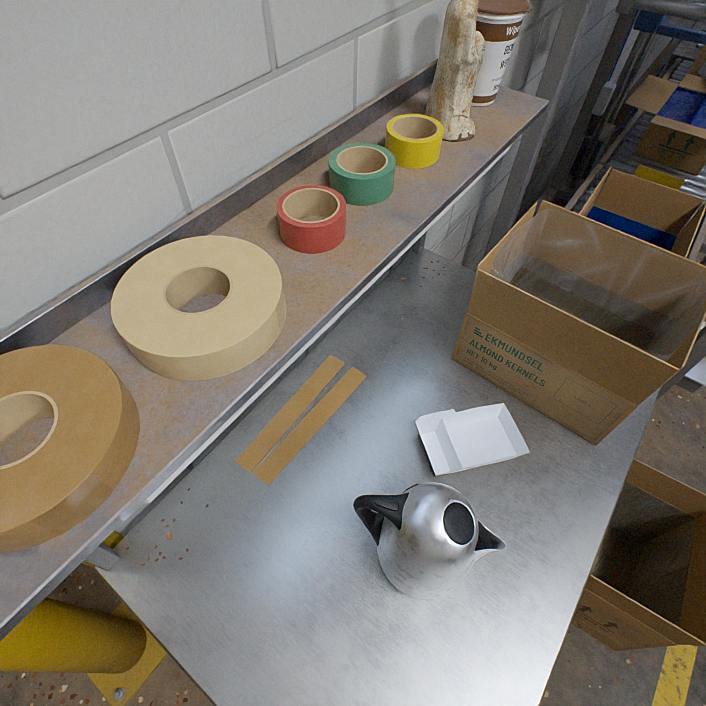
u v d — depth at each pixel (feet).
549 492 3.143
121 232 1.910
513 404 3.571
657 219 4.869
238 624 2.646
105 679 4.531
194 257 1.856
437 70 2.647
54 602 3.334
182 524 2.987
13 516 1.218
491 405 3.413
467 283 4.393
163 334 1.607
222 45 1.861
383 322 4.078
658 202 4.749
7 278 1.626
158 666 4.632
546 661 2.552
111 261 1.939
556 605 2.722
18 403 1.478
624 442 3.381
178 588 2.757
